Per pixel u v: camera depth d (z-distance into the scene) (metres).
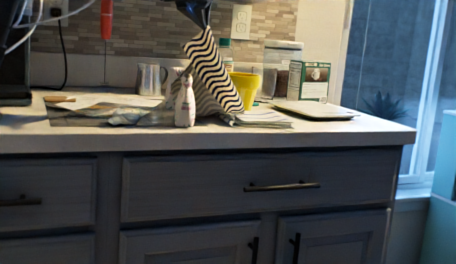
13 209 0.908
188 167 1.023
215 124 1.090
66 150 0.909
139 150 0.966
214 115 1.200
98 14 1.492
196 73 1.152
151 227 1.034
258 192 1.100
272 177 1.105
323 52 1.824
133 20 1.535
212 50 1.100
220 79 1.100
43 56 1.445
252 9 1.676
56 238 0.954
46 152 0.930
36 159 0.912
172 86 1.146
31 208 0.920
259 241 1.154
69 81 1.487
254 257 1.089
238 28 1.662
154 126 1.018
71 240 0.964
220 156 1.049
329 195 1.176
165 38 1.584
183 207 1.038
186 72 1.146
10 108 1.085
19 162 0.898
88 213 0.963
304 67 1.465
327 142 1.126
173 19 1.582
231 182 1.069
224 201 1.072
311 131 1.104
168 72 1.596
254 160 1.079
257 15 1.687
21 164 0.900
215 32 1.644
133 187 0.987
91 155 0.963
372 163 1.205
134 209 0.998
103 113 1.093
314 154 1.139
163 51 1.591
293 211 1.172
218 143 1.023
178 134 0.985
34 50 1.447
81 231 0.988
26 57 1.211
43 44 1.451
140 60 1.554
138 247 1.018
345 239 1.230
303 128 1.125
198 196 1.046
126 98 1.339
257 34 1.702
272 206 1.121
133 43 1.551
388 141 1.192
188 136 0.994
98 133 0.926
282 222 1.146
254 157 1.080
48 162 0.918
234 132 1.032
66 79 1.377
